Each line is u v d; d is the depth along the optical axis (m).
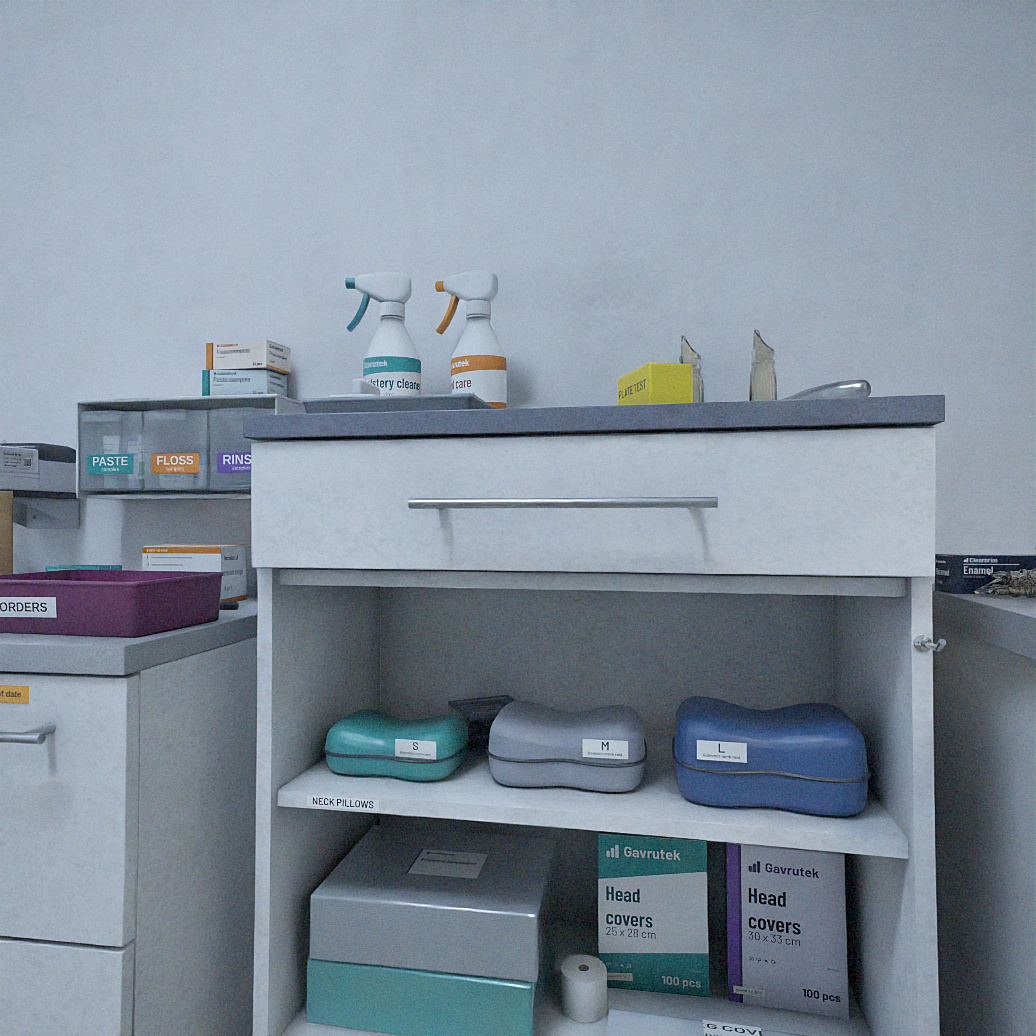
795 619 1.025
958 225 0.994
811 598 1.021
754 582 0.738
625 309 1.077
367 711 0.946
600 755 0.811
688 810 0.776
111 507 1.237
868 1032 0.859
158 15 1.219
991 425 0.987
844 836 0.722
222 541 1.199
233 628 0.925
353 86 1.156
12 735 0.727
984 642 0.818
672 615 1.056
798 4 1.033
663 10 1.067
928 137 1.002
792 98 1.034
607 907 0.929
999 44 0.986
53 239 1.257
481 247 1.118
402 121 1.141
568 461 0.742
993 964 0.811
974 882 0.853
